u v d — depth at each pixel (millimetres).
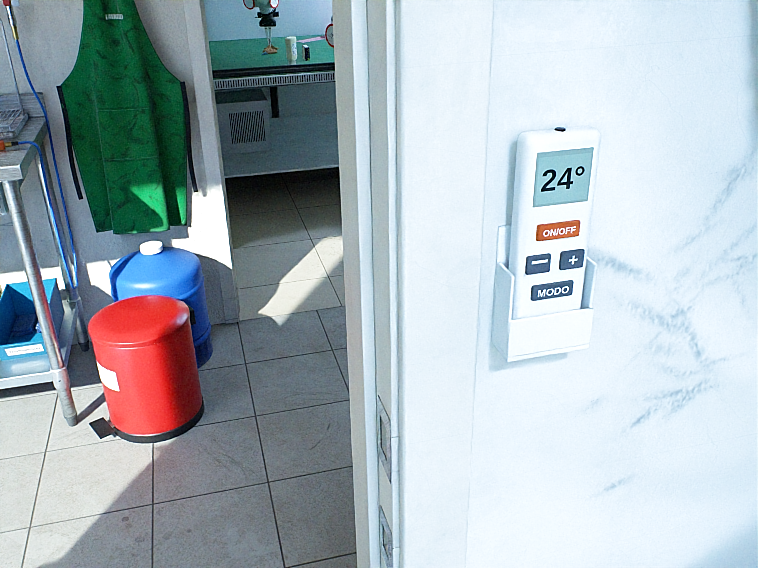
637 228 510
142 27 2374
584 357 550
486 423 554
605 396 574
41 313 2188
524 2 418
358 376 577
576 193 455
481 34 408
